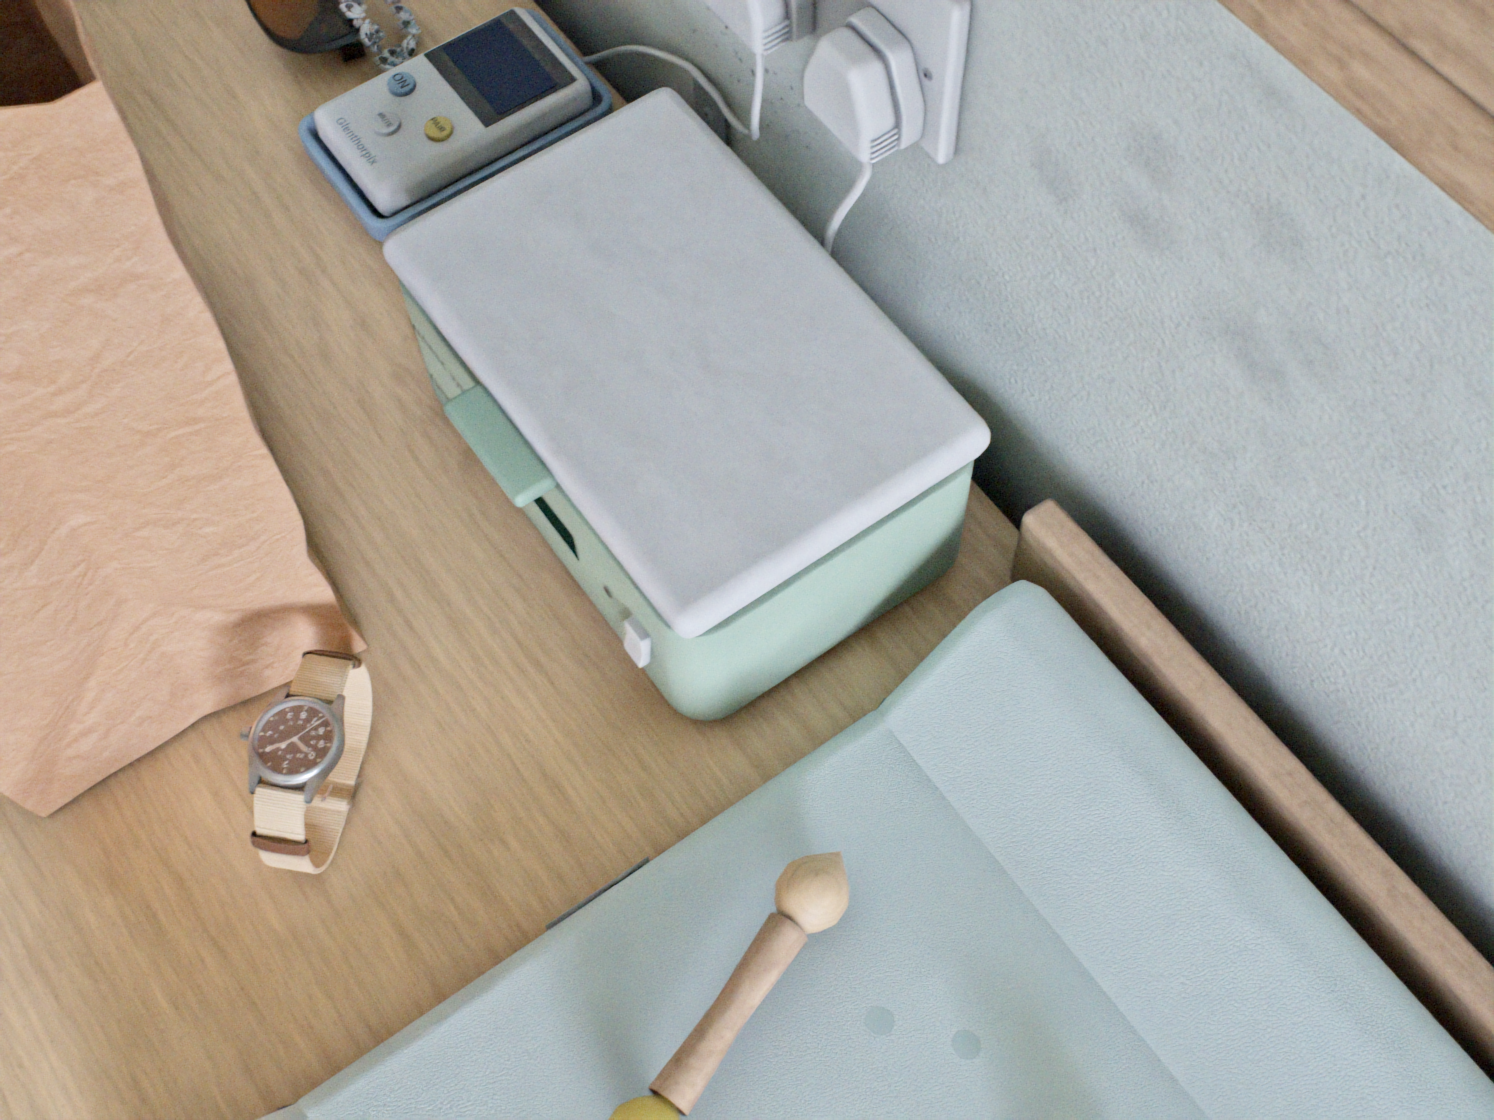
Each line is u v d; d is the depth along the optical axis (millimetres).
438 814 758
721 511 698
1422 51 257
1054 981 690
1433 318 532
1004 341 776
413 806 760
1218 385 651
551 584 811
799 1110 668
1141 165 617
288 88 964
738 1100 670
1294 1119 648
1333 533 639
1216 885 670
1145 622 729
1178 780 689
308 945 731
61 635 683
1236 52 543
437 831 754
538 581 812
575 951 699
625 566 696
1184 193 605
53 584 664
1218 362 643
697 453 712
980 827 719
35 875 748
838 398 723
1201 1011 668
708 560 688
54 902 742
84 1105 701
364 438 852
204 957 729
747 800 731
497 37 934
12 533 631
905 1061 676
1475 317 516
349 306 891
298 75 968
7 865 751
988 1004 686
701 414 721
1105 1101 667
